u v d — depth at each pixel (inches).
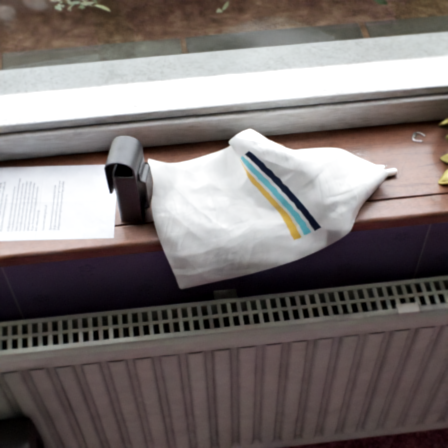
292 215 43.00
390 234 47.04
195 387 51.11
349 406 56.54
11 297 47.82
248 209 43.59
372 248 48.00
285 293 47.74
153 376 49.35
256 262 43.06
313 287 50.74
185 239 42.78
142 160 41.01
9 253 42.43
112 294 48.79
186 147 46.52
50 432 54.67
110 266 46.42
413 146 46.37
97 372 48.05
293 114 45.68
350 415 57.54
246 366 49.59
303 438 60.06
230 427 56.89
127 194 41.47
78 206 44.15
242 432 57.77
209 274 43.29
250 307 47.25
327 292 47.77
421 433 66.45
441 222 44.26
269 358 49.09
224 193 44.12
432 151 46.14
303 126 46.56
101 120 44.80
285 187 42.42
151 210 43.95
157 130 45.47
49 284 47.18
